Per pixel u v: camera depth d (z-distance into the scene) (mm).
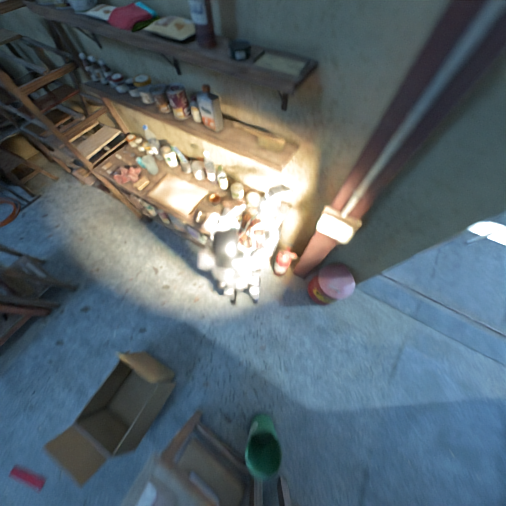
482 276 2006
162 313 1878
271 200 966
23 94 1158
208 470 1222
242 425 1512
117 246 2196
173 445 1065
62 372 1676
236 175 1509
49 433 1502
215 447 1323
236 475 1250
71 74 1528
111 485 1377
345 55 648
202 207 1431
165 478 857
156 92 1045
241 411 1549
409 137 572
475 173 716
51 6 949
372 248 1349
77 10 894
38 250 2184
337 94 746
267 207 970
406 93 501
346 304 1898
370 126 773
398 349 1726
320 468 1404
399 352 1716
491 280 1987
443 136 680
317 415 1534
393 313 1858
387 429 1493
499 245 2156
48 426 1521
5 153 2135
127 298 1944
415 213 969
